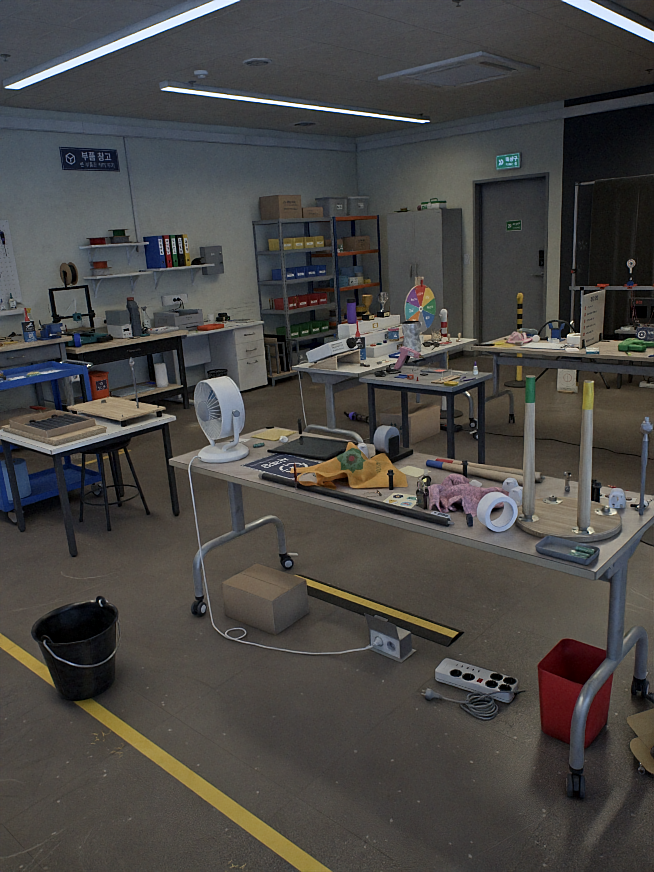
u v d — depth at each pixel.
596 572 1.777
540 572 3.299
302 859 1.857
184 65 4.991
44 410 6.251
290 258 8.693
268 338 7.912
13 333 6.183
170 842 1.937
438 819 1.955
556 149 7.597
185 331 6.836
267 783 2.125
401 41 4.730
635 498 2.218
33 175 6.218
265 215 8.080
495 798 2.014
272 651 2.805
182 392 6.992
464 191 8.430
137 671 2.730
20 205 6.169
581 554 1.837
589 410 1.856
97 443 3.807
